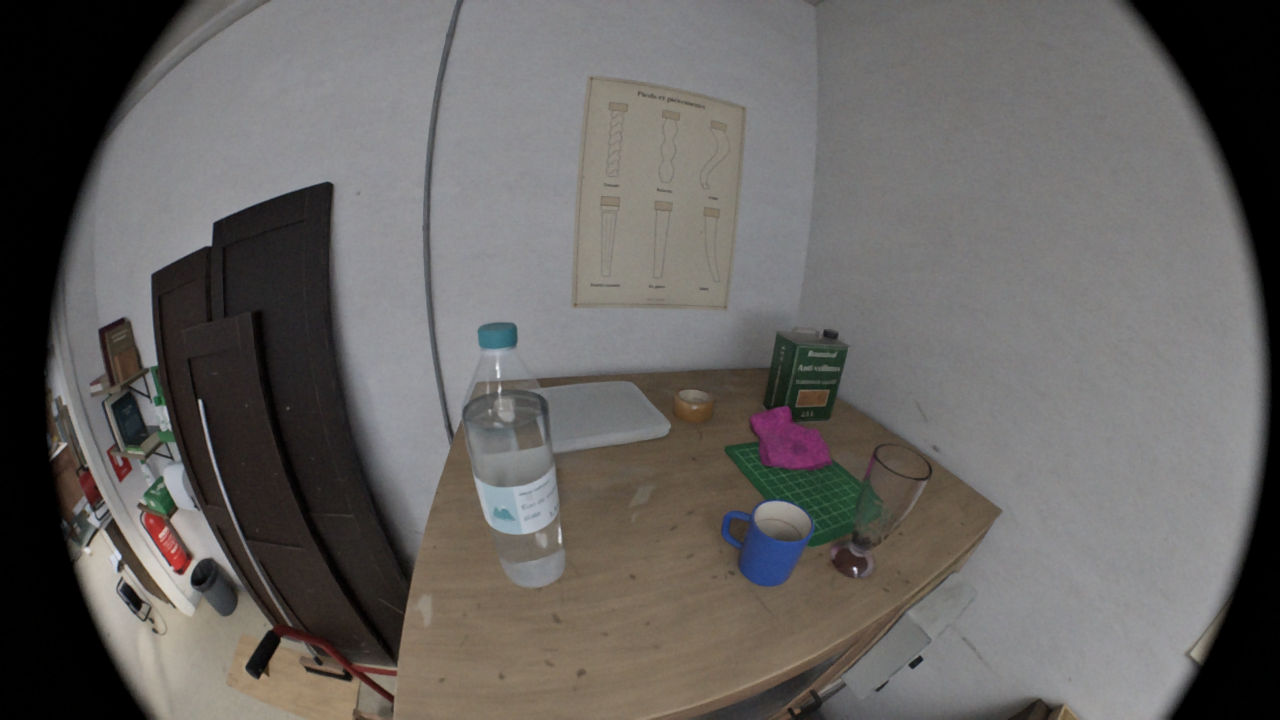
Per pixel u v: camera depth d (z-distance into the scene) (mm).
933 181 599
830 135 887
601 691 256
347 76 438
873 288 867
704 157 888
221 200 377
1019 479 465
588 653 296
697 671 284
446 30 494
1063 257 332
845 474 629
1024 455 459
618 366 1080
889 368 842
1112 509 229
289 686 546
